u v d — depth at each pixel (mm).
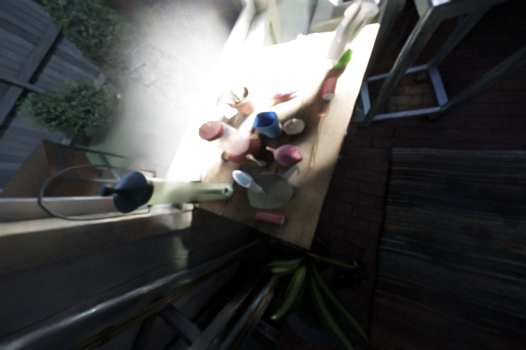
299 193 401
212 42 542
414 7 1093
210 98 552
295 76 507
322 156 403
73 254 300
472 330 690
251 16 621
